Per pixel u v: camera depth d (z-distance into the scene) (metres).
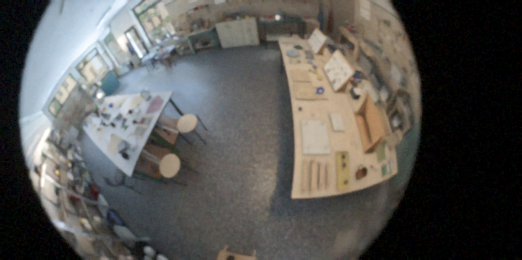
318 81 1.108
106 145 1.446
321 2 1.884
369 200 0.457
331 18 2.048
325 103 0.930
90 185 1.492
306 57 1.396
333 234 0.514
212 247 0.932
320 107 0.926
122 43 4.926
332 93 0.962
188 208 1.359
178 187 1.590
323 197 0.953
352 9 1.341
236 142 1.834
